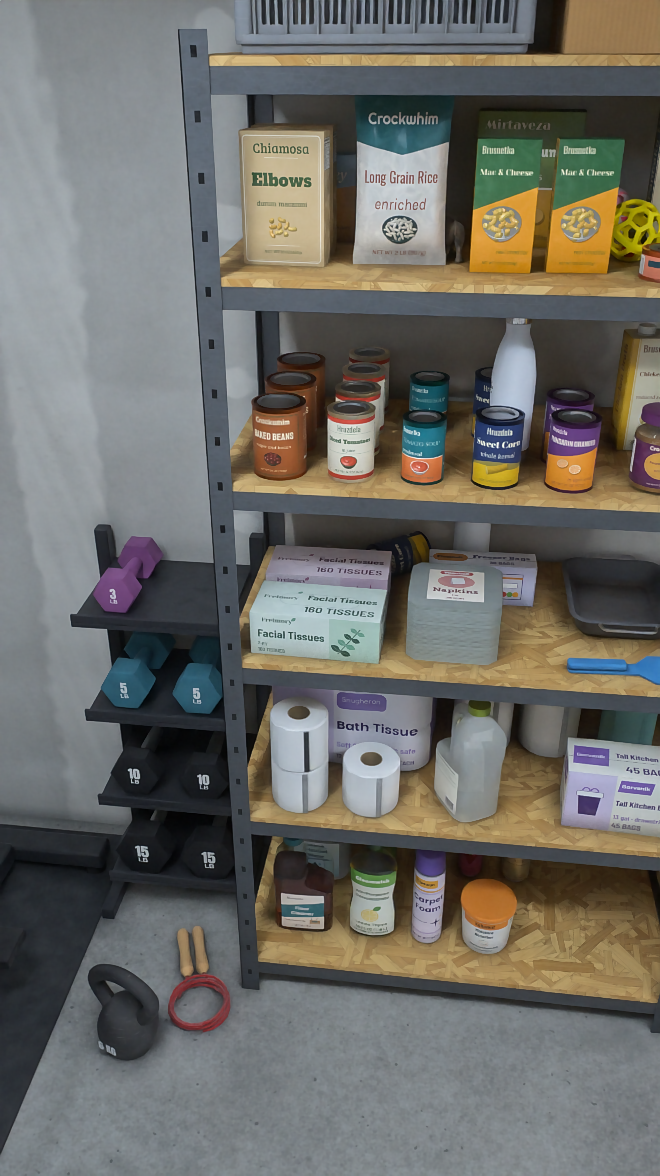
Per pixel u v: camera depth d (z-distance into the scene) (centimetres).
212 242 138.0
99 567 215.4
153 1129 187.9
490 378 168.1
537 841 184.7
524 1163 182.0
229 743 182.1
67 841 244.0
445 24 128.4
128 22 167.2
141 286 189.2
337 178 159.9
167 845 225.1
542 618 185.8
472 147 169.8
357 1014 209.8
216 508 158.5
